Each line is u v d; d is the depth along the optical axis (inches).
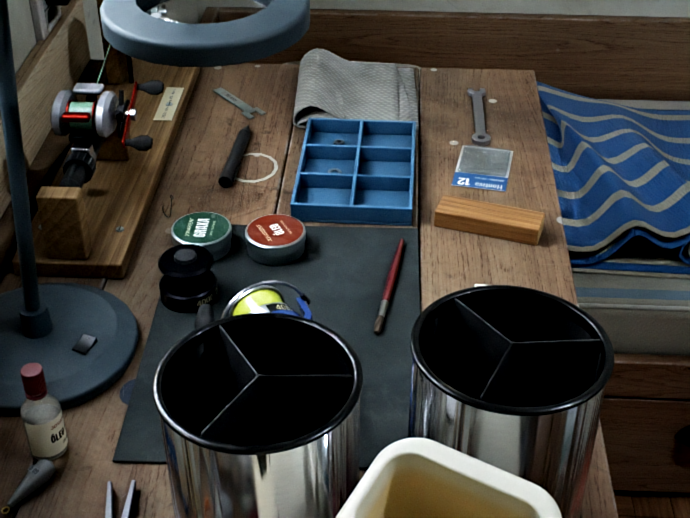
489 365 29.63
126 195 45.77
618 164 78.73
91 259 42.06
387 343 38.92
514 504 21.57
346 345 28.36
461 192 47.29
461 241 44.28
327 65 54.45
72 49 54.68
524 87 55.32
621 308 69.95
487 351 29.50
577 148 78.53
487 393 27.18
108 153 47.86
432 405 27.79
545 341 28.52
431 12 90.28
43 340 37.68
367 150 48.79
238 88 55.27
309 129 50.11
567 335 30.41
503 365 28.11
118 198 45.58
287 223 43.40
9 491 33.44
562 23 89.53
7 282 42.05
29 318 37.29
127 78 54.58
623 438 74.93
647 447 75.30
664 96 92.87
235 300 36.77
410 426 29.71
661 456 75.74
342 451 26.96
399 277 42.10
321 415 28.16
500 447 27.15
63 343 37.61
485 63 92.02
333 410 28.05
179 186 47.71
